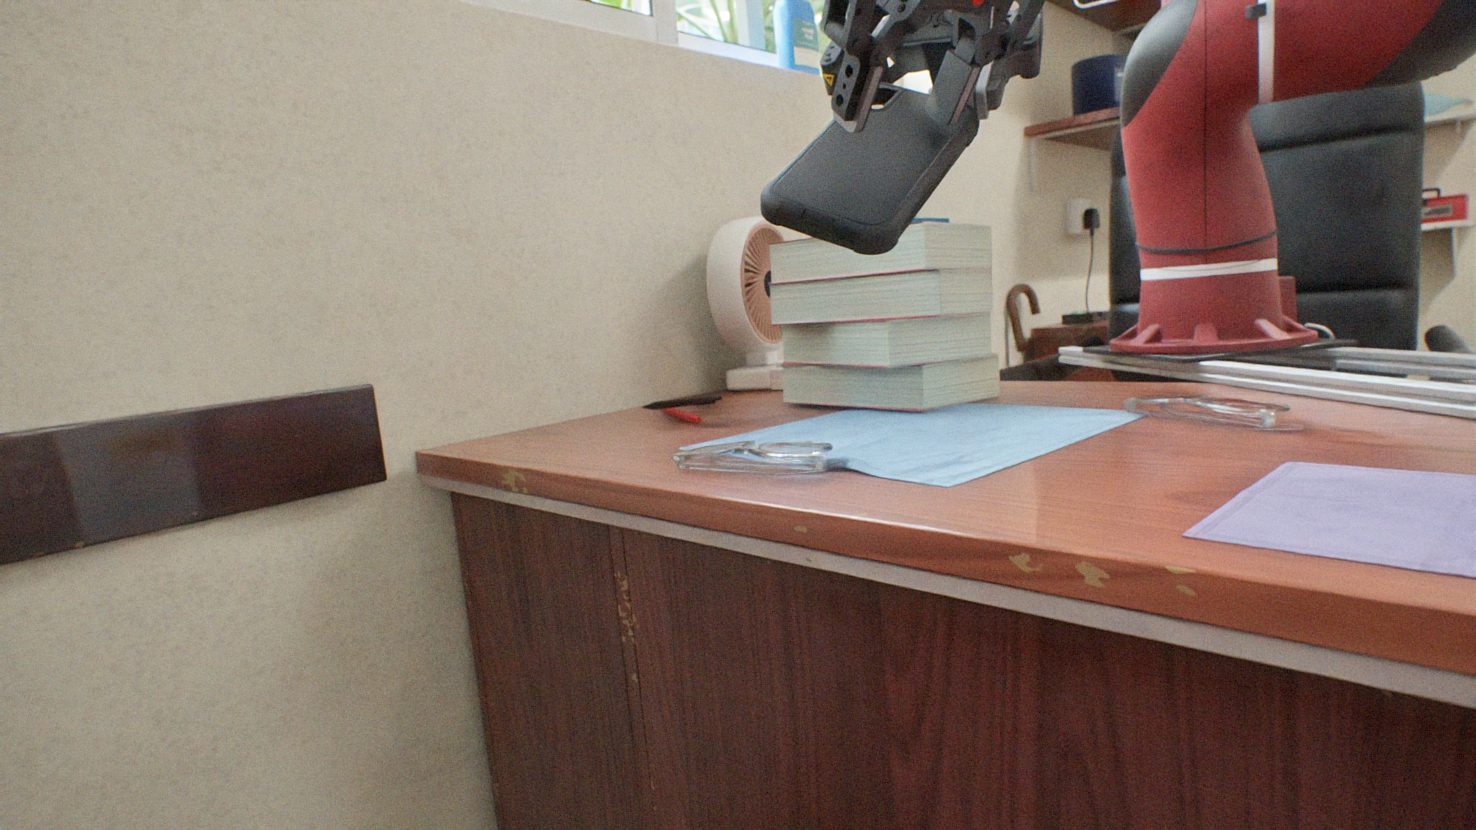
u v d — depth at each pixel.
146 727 0.697
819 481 0.551
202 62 0.713
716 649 0.590
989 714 0.441
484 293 0.911
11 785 0.635
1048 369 1.484
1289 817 0.347
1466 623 0.280
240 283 0.738
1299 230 1.331
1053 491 0.475
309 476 0.768
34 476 0.626
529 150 0.946
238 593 0.744
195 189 0.711
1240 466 0.494
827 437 0.706
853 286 0.823
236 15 0.730
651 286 1.083
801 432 0.743
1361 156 1.275
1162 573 0.347
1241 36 0.766
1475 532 0.347
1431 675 0.291
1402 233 1.252
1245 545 0.360
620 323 1.048
